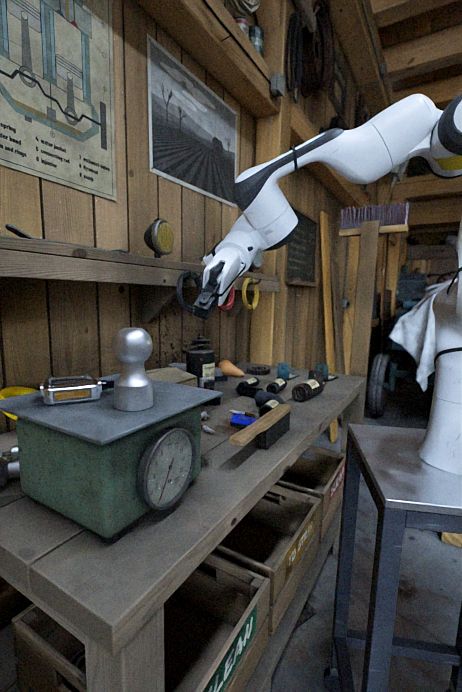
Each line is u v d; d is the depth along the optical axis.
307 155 0.730
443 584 1.523
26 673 0.733
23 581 0.463
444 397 0.728
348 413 1.561
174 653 0.853
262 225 0.808
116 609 0.389
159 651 0.451
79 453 0.480
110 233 1.113
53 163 0.932
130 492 0.498
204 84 1.433
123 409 0.522
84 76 0.983
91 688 0.436
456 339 0.742
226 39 1.307
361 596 1.453
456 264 6.510
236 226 0.869
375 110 3.819
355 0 2.424
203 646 0.871
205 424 0.958
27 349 0.926
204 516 0.557
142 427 0.469
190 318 1.512
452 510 0.598
